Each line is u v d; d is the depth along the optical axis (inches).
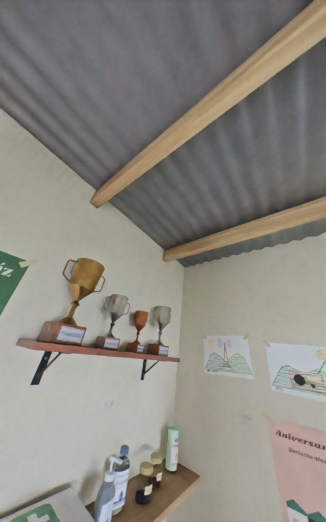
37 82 20.77
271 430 28.26
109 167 29.12
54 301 23.75
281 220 31.83
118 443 26.76
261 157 25.50
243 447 29.35
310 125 21.54
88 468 22.73
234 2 14.72
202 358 40.64
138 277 38.84
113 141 25.73
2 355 18.48
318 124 21.11
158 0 14.97
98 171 30.21
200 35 16.51
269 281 39.63
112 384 28.08
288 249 40.43
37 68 19.63
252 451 28.48
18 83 21.23
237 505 26.72
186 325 47.56
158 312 36.69
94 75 19.79
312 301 33.04
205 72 18.51
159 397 36.06
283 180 28.05
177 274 53.92
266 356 33.35
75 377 23.83
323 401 26.37
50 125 24.58
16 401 18.59
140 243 42.11
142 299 38.34
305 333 31.44
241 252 47.52
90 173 31.19
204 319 45.09
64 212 27.78
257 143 24.00
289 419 27.65
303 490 23.73
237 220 36.87
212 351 39.96
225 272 47.97
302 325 32.25
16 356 19.37
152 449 31.74
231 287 44.71
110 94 20.99
